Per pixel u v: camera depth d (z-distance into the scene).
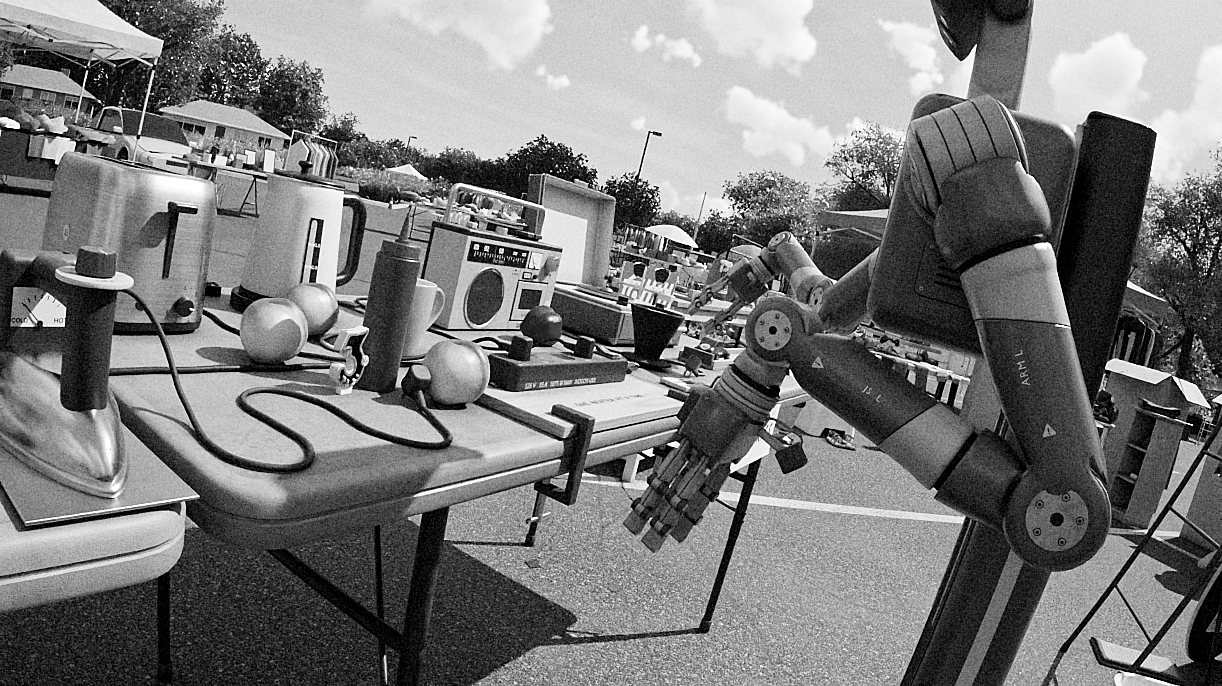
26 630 1.040
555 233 1.860
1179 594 3.103
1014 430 0.565
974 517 0.585
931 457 0.596
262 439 0.564
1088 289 0.714
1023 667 2.045
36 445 0.368
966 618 0.762
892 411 0.618
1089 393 0.719
